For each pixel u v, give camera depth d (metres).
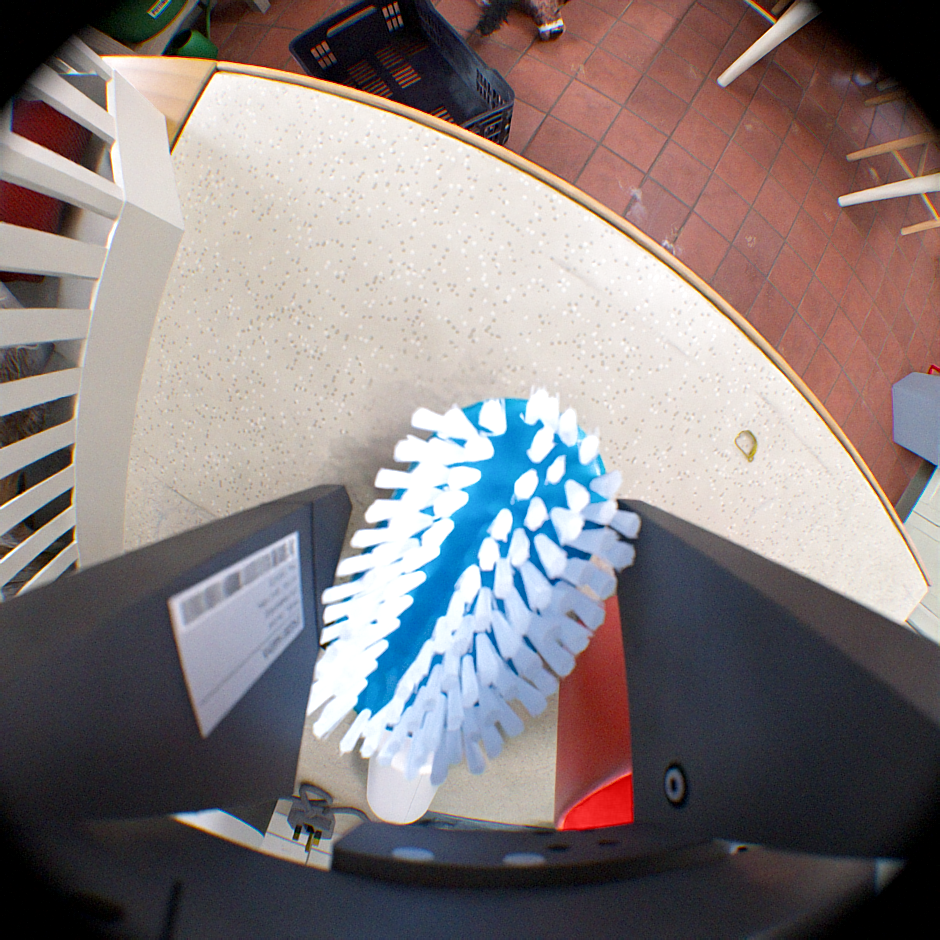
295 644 0.067
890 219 0.690
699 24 0.548
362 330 0.142
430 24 0.568
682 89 0.666
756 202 0.775
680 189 0.795
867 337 0.873
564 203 0.121
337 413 0.155
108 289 0.099
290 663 0.064
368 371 0.148
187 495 0.172
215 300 0.137
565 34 0.630
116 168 0.077
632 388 0.146
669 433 0.152
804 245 0.800
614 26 0.601
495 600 0.094
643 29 0.591
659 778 0.050
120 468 0.160
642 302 0.133
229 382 0.151
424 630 0.096
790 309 0.883
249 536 0.052
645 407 0.148
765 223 0.796
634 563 0.078
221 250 0.129
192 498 0.173
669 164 0.770
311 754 0.257
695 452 0.154
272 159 0.115
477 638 0.094
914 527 0.940
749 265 0.852
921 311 0.792
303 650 0.070
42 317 0.073
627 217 0.842
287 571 0.064
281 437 0.159
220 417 0.157
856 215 0.721
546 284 0.133
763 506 0.162
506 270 0.132
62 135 0.070
